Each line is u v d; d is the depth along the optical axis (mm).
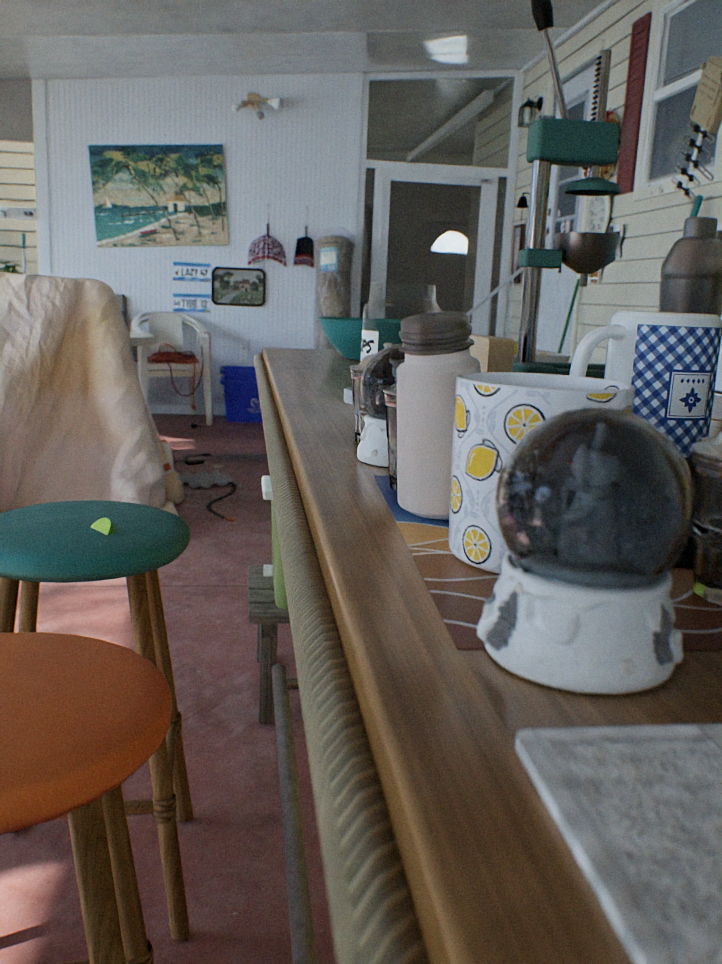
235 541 3671
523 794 217
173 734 1605
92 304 3922
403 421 469
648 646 275
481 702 265
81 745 729
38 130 6704
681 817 202
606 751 231
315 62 6545
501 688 275
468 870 187
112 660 893
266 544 3647
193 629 2704
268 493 2123
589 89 5793
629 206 5117
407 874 205
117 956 774
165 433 6312
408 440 468
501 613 292
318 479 574
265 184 7012
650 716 261
